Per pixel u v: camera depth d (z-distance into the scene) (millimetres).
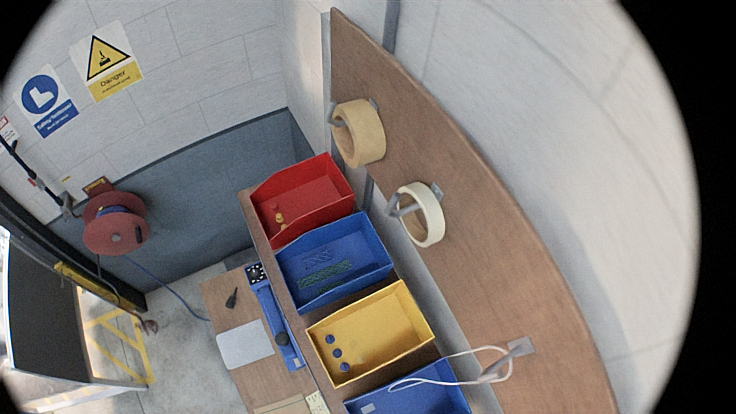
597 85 185
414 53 419
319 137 1101
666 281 167
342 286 675
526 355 359
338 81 607
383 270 705
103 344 1971
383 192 638
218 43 958
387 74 429
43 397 1125
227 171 1558
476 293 443
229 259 2212
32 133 764
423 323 651
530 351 343
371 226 733
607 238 236
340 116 527
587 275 276
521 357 372
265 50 1076
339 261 799
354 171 906
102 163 1104
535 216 335
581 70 193
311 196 877
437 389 662
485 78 318
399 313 743
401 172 529
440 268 529
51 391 1155
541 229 332
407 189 467
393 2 365
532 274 309
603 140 205
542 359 326
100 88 835
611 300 245
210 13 838
